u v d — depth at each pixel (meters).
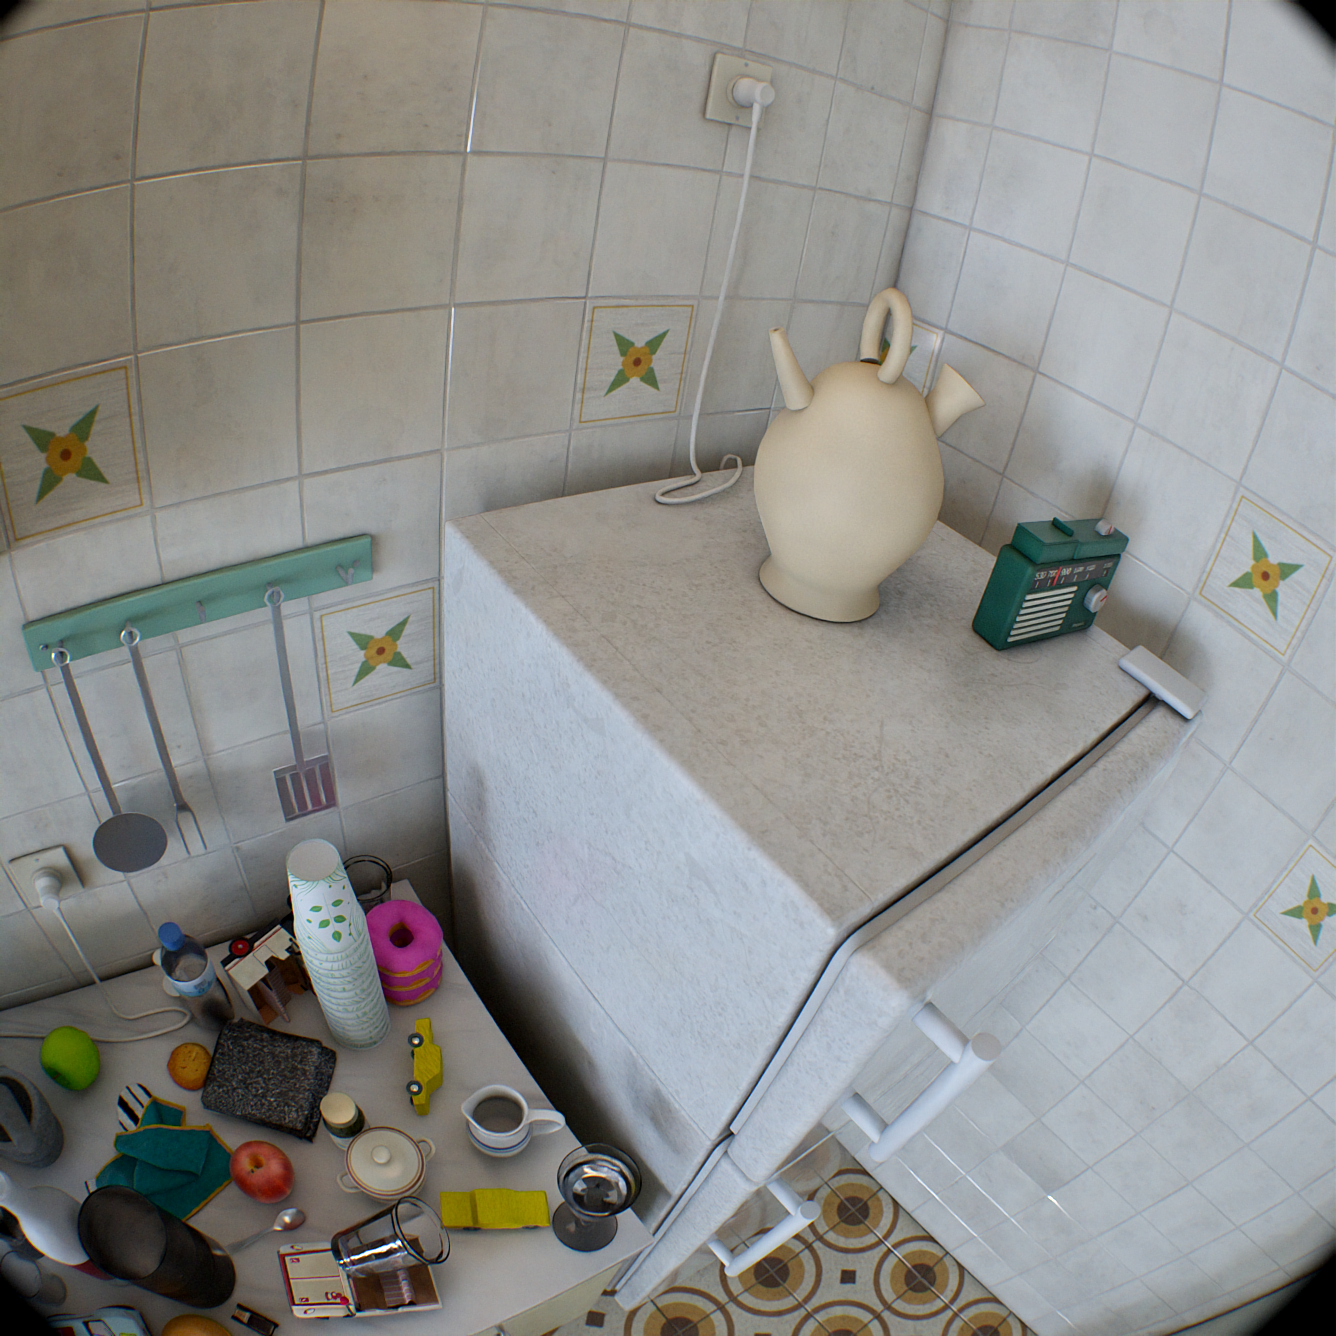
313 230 0.582
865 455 0.625
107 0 0.340
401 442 0.758
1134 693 0.714
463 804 0.953
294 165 0.536
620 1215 0.756
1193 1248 0.862
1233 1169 0.810
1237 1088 0.814
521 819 0.808
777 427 0.677
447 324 0.715
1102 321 0.810
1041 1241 1.166
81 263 0.467
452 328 0.720
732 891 0.532
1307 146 0.507
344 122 0.537
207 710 0.775
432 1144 0.740
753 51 0.702
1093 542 0.708
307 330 0.633
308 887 0.693
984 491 1.025
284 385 0.649
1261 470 0.697
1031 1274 1.195
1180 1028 0.900
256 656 0.783
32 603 0.586
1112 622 0.912
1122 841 0.783
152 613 0.667
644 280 0.814
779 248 0.890
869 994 0.442
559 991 0.868
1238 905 0.812
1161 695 0.711
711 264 0.850
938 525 0.947
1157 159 0.668
